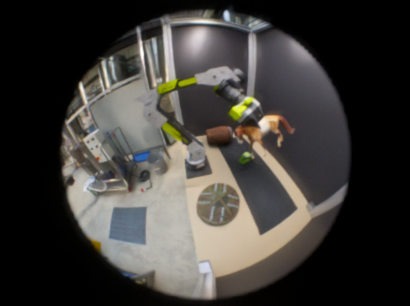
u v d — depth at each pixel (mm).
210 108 648
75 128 1979
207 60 414
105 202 1069
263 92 487
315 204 237
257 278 85
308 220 223
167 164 1799
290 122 369
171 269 539
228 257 209
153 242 776
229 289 75
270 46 244
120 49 1217
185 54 363
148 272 392
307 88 204
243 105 268
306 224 213
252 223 296
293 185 385
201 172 494
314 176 263
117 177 1159
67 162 2108
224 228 297
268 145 588
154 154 1609
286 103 354
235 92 263
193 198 403
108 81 1451
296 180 378
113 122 1112
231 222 313
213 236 277
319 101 175
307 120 266
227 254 218
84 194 1047
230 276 138
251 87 547
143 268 467
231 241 255
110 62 1093
